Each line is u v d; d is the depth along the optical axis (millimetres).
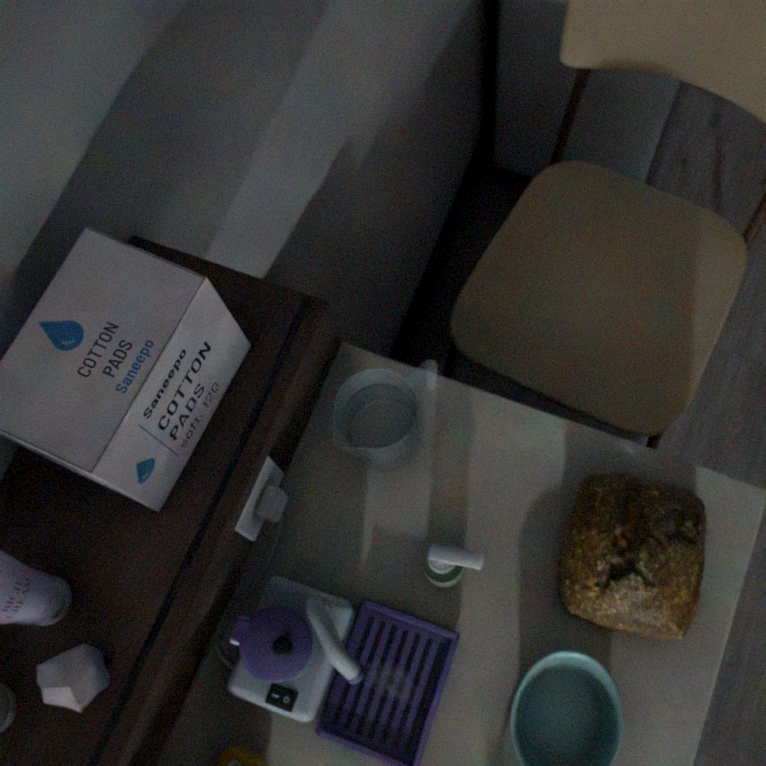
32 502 664
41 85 572
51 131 594
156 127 710
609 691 944
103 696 619
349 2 997
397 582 1029
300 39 908
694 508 971
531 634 1000
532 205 1493
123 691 595
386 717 972
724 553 1009
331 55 997
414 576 1030
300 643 894
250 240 954
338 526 1055
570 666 975
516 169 1986
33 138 580
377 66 1154
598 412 1392
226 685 1012
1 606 567
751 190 1968
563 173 1507
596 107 1693
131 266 580
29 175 588
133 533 651
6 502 666
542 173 1509
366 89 1143
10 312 616
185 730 1002
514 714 935
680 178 1991
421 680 980
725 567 1005
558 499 1042
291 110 944
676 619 936
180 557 643
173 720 998
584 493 989
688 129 2025
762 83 1252
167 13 675
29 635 636
